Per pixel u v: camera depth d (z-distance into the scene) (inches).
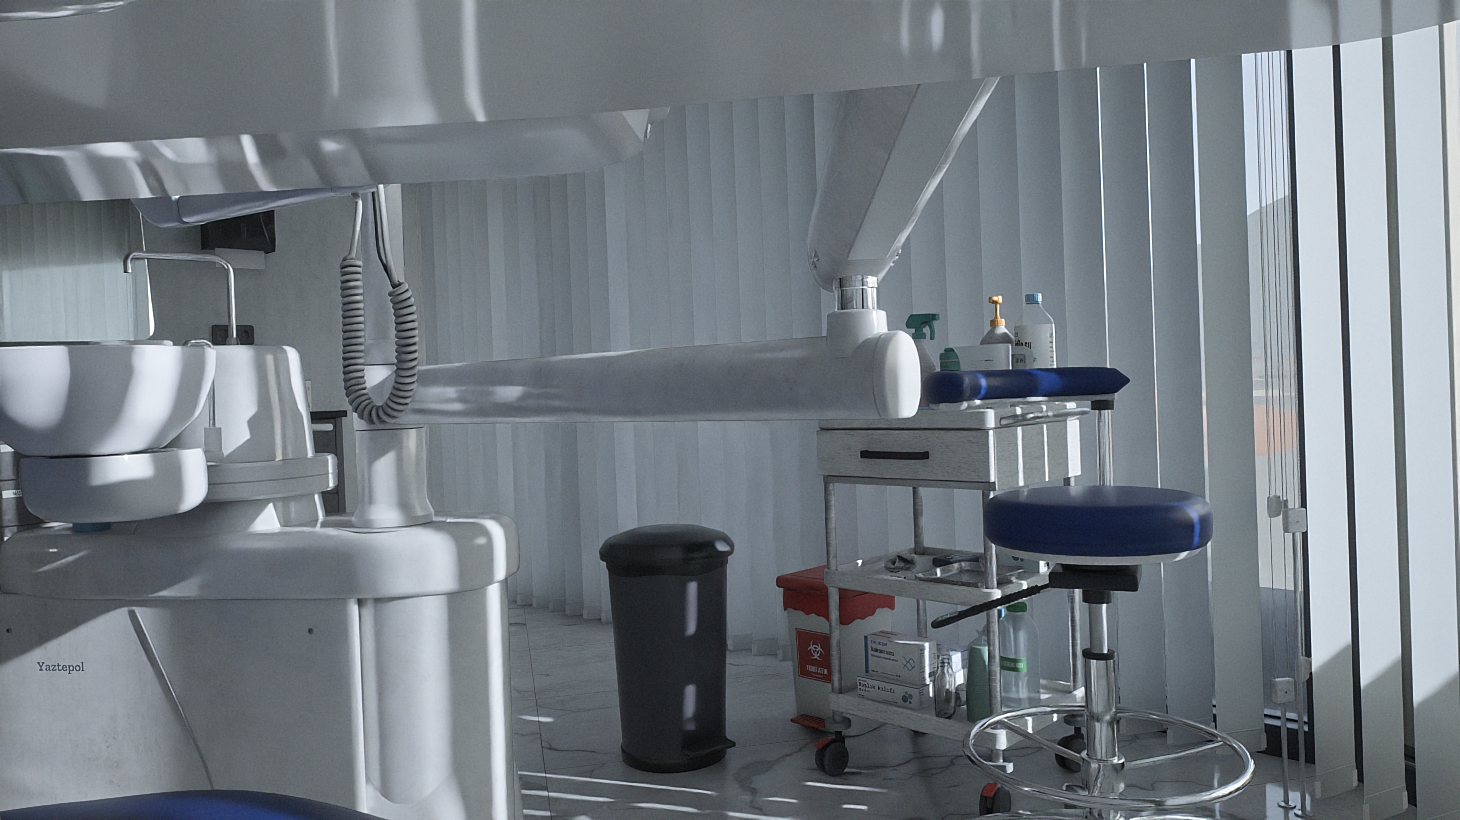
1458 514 87.68
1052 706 76.93
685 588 94.76
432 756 53.25
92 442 47.02
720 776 94.15
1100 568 66.07
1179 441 95.48
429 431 188.95
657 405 41.20
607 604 154.58
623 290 151.22
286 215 176.41
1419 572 73.08
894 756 97.51
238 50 8.13
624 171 147.50
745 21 7.92
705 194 138.52
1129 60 9.28
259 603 53.70
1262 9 8.08
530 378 46.23
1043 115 104.67
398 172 17.64
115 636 55.12
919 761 95.99
